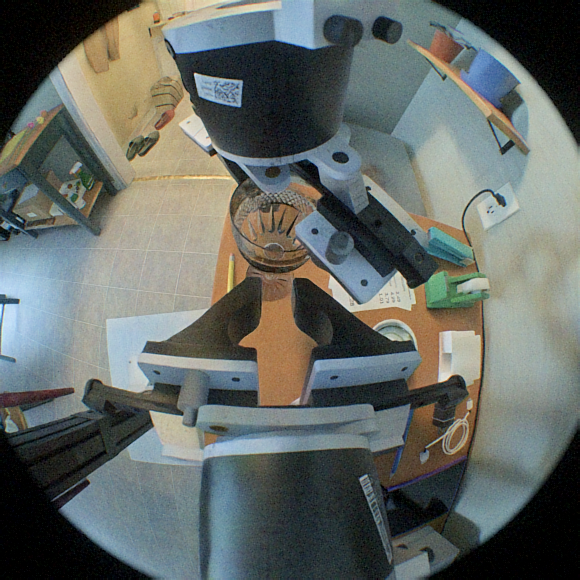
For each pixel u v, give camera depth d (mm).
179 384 69
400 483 250
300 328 126
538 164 177
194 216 1117
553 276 184
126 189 1107
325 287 317
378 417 70
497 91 163
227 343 84
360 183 71
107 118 814
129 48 584
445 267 361
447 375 285
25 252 866
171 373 64
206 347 70
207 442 241
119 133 1006
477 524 141
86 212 863
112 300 942
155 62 944
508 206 278
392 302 325
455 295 331
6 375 590
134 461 736
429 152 529
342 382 73
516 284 273
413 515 220
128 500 631
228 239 316
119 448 193
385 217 80
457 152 408
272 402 269
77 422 150
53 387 726
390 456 263
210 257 1074
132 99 959
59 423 131
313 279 318
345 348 75
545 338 191
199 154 1232
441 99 403
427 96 462
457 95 333
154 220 1081
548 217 184
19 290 795
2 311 586
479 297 283
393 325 300
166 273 1022
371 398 71
